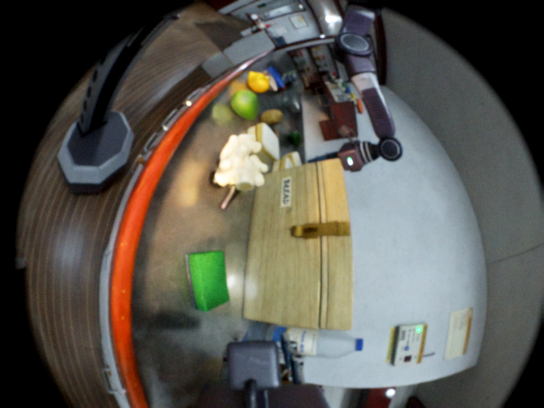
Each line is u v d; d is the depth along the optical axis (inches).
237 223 12.99
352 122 22.54
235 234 12.73
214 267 8.90
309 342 13.95
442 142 16.12
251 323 14.01
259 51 27.16
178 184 7.50
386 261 20.06
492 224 8.50
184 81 27.05
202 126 8.35
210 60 27.30
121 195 22.60
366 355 17.94
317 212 12.20
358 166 13.26
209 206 10.03
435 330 13.99
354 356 18.65
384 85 25.58
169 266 7.15
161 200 6.57
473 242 12.80
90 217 15.25
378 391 17.88
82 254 13.69
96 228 17.14
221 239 11.18
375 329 18.51
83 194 12.23
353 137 26.57
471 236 13.14
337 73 26.30
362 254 21.84
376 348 17.63
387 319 18.12
